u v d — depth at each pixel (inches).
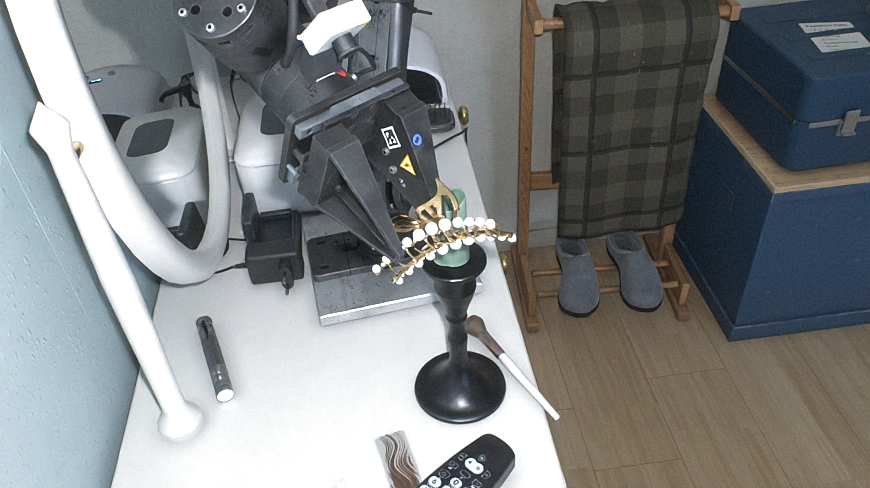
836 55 57.29
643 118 60.23
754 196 63.03
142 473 27.97
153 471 28.01
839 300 69.34
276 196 38.75
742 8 65.12
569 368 69.32
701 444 62.26
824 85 55.18
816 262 65.69
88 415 27.88
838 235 63.91
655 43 55.76
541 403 29.09
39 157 26.42
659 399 66.05
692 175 75.13
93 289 29.74
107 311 30.90
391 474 27.28
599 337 72.11
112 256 23.47
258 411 29.93
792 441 62.02
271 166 37.61
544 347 71.49
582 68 56.44
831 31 60.54
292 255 34.86
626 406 65.65
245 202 37.09
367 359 31.77
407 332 32.88
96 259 23.36
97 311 29.87
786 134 59.12
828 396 65.35
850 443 61.58
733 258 68.30
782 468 60.13
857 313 70.38
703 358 69.41
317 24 18.91
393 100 21.15
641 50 55.98
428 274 25.35
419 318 33.51
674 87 58.63
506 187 77.78
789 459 60.73
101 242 23.02
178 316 34.42
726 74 67.11
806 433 62.55
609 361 69.72
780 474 59.72
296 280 35.92
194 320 34.16
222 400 30.29
